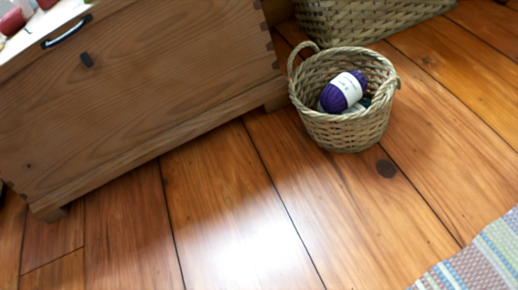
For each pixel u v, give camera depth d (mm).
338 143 810
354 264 656
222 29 802
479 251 582
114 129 866
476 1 1126
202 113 935
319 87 942
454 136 778
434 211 674
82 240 893
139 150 930
